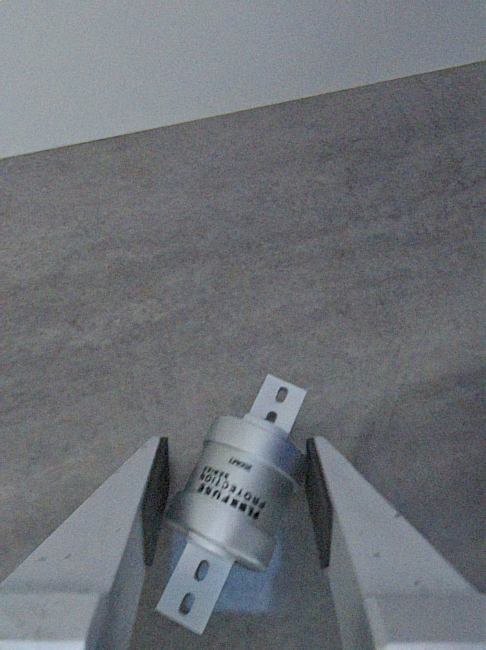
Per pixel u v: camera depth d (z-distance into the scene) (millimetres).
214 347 173
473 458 159
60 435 158
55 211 195
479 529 151
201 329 175
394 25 208
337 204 201
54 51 174
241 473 128
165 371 168
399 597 83
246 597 141
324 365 171
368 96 228
